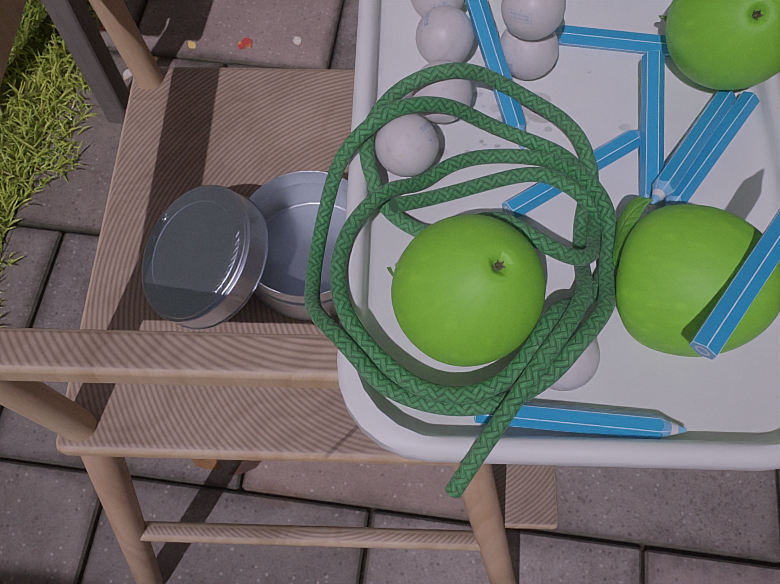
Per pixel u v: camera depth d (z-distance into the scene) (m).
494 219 0.381
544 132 0.484
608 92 0.496
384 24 0.522
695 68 0.456
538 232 0.402
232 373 0.427
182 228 0.617
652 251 0.370
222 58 1.493
